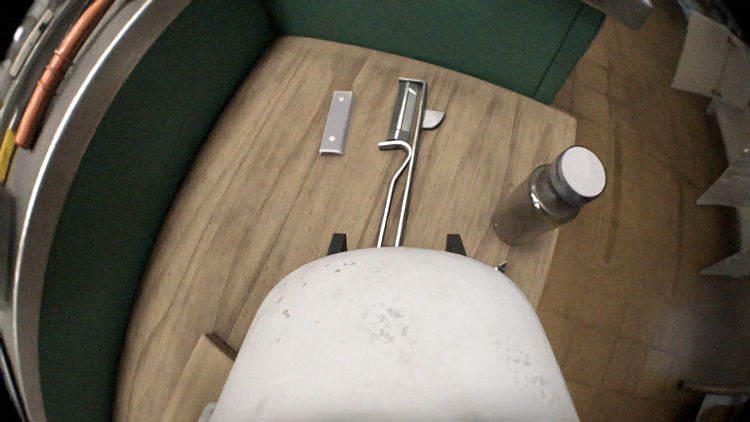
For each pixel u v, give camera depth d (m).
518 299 0.059
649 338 0.790
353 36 0.258
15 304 0.080
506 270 0.202
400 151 0.231
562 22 0.154
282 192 0.230
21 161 0.107
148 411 0.190
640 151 0.973
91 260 0.165
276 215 0.226
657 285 0.835
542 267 0.200
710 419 0.422
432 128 0.234
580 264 0.892
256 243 0.221
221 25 0.210
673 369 0.733
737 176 0.566
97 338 0.178
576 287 0.875
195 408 0.176
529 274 0.200
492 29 0.191
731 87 0.674
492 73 0.236
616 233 0.904
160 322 0.211
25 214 0.092
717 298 0.763
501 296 0.056
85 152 0.138
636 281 0.852
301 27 0.266
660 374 0.741
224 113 0.256
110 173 0.166
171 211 0.235
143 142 0.188
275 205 0.228
